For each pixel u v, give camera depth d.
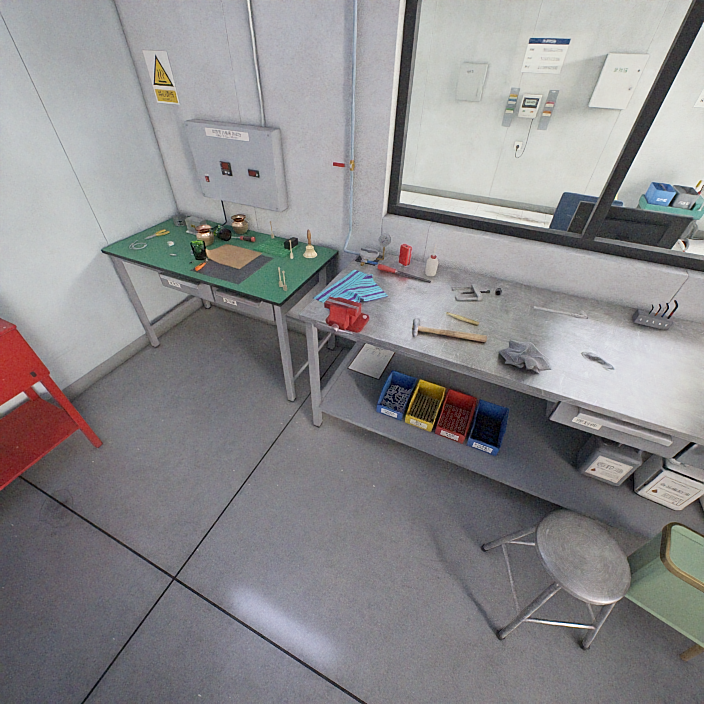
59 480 1.873
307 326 1.640
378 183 1.837
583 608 1.486
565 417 1.326
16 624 1.416
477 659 1.358
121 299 2.393
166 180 2.435
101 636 1.392
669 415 1.190
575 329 1.538
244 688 1.288
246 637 1.397
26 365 1.554
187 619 1.437
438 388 2.001
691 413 1.198
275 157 1.917
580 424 1.316
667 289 1.569
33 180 1.773
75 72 1.798
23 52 1.604
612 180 1.478
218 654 1.357
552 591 1.168
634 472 1.718
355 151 1.789
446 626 1.433
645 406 1.218
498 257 1.801
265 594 1.505
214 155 2.059
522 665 1.347
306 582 1.541
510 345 1.420
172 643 1.380
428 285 1.794
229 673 1.317
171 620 1.434
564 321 1.581
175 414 2.210
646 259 1.594
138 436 2.085
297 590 1.518
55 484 1.856
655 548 1.273
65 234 1.973
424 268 1.926
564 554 1.184
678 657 1.372
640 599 1.338
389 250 2.043
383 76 1.545
